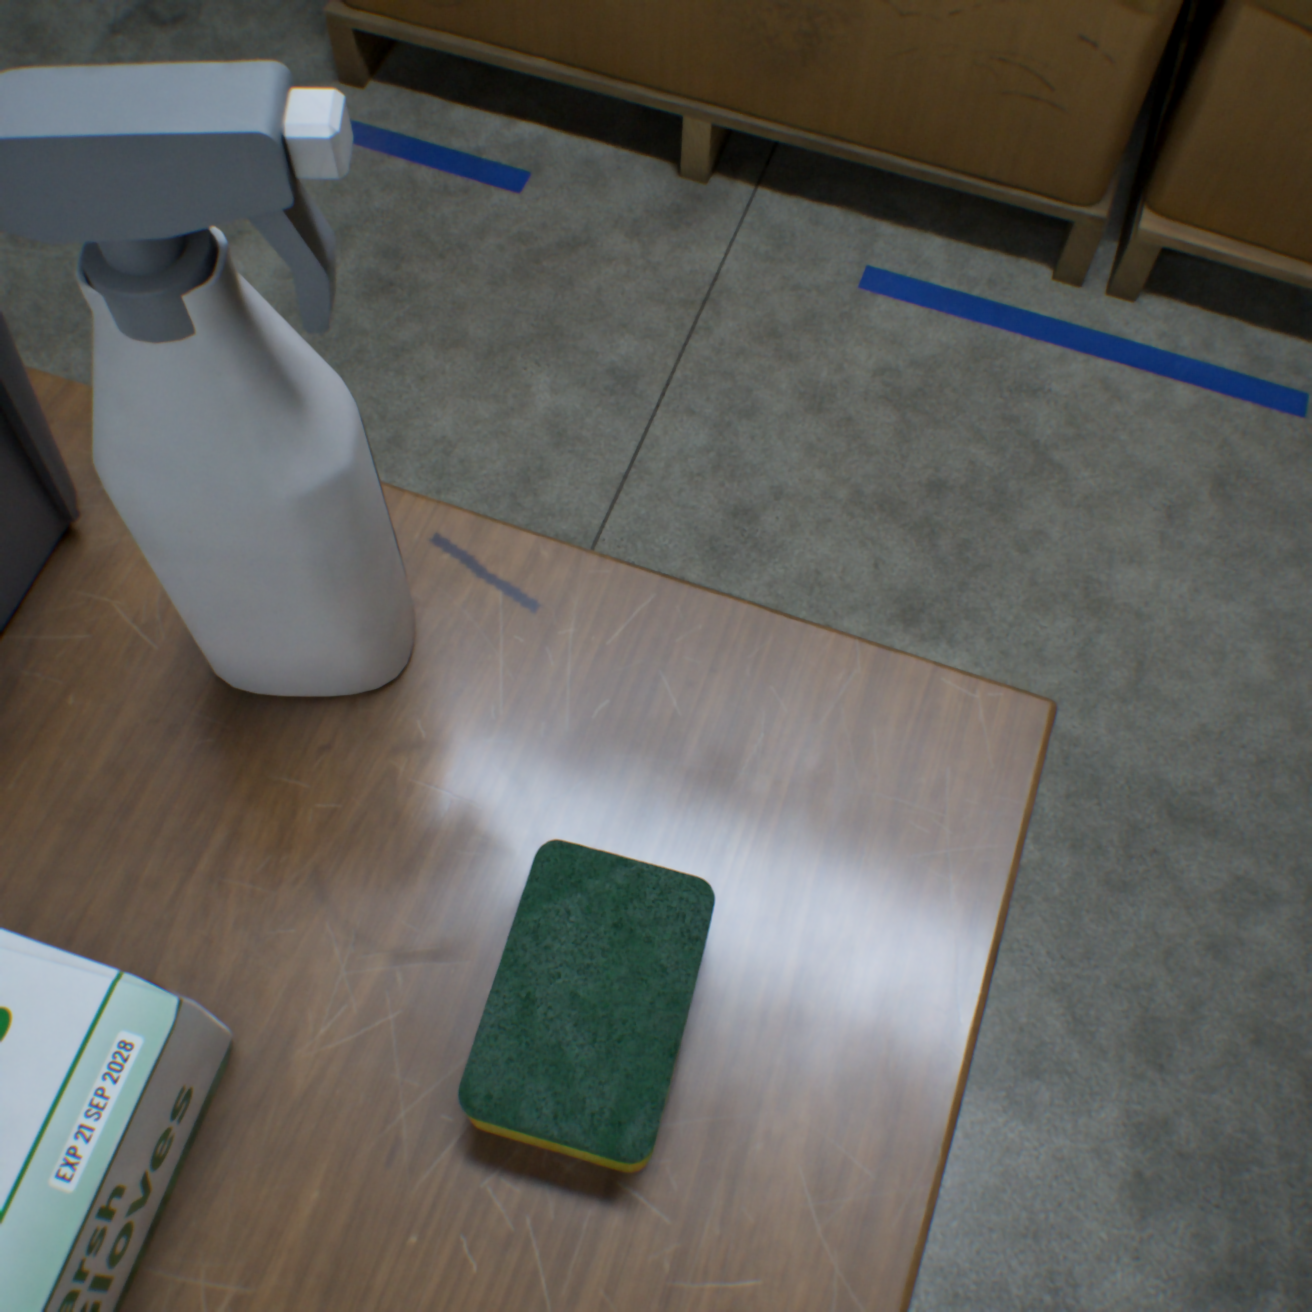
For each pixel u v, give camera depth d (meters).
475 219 1.678
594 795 0.502
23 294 1.612
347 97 1.780
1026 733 0.516
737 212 1.689
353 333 1.589
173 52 1.821
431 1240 0.429
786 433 1.527
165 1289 0.421
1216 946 1.249
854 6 1.433
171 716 0.516
